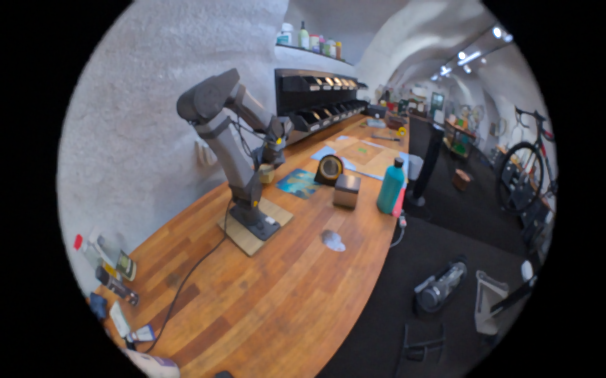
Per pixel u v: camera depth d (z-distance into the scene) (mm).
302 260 378
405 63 2927
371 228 453
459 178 1868
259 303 276
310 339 209
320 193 598
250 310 258
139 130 288
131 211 341
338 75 1173
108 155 193
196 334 170
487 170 2446
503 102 1389
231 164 322
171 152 451
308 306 276
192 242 395
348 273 341
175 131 431
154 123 332
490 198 1546
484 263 747
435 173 2261
